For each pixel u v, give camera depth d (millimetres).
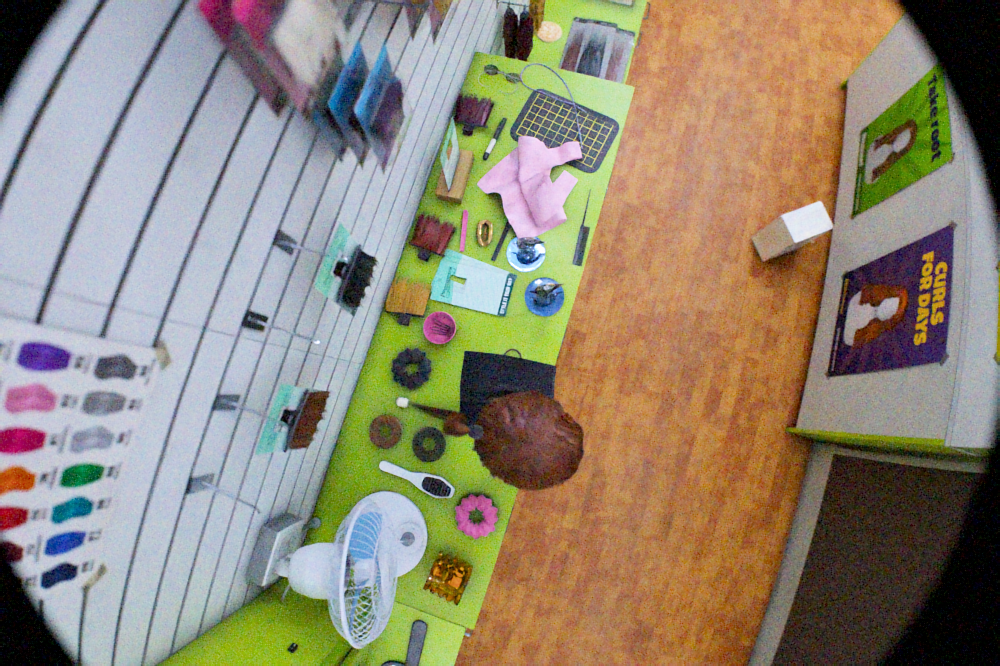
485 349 1171
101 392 442
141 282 463
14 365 337
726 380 1972
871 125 1783
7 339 326
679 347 2013
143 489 541
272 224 662
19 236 318
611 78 1726
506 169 1228
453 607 1078
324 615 963
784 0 2247
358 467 1152
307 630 886
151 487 572
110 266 419
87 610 470
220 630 783
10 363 333
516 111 1270
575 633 1860
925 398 1178
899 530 1255
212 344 608
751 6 2256
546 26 1802
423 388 1170
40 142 311
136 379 487
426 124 1131
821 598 1501
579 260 1184
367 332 1162
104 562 493
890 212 1555
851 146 1931
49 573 404
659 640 1823
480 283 1195
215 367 627
